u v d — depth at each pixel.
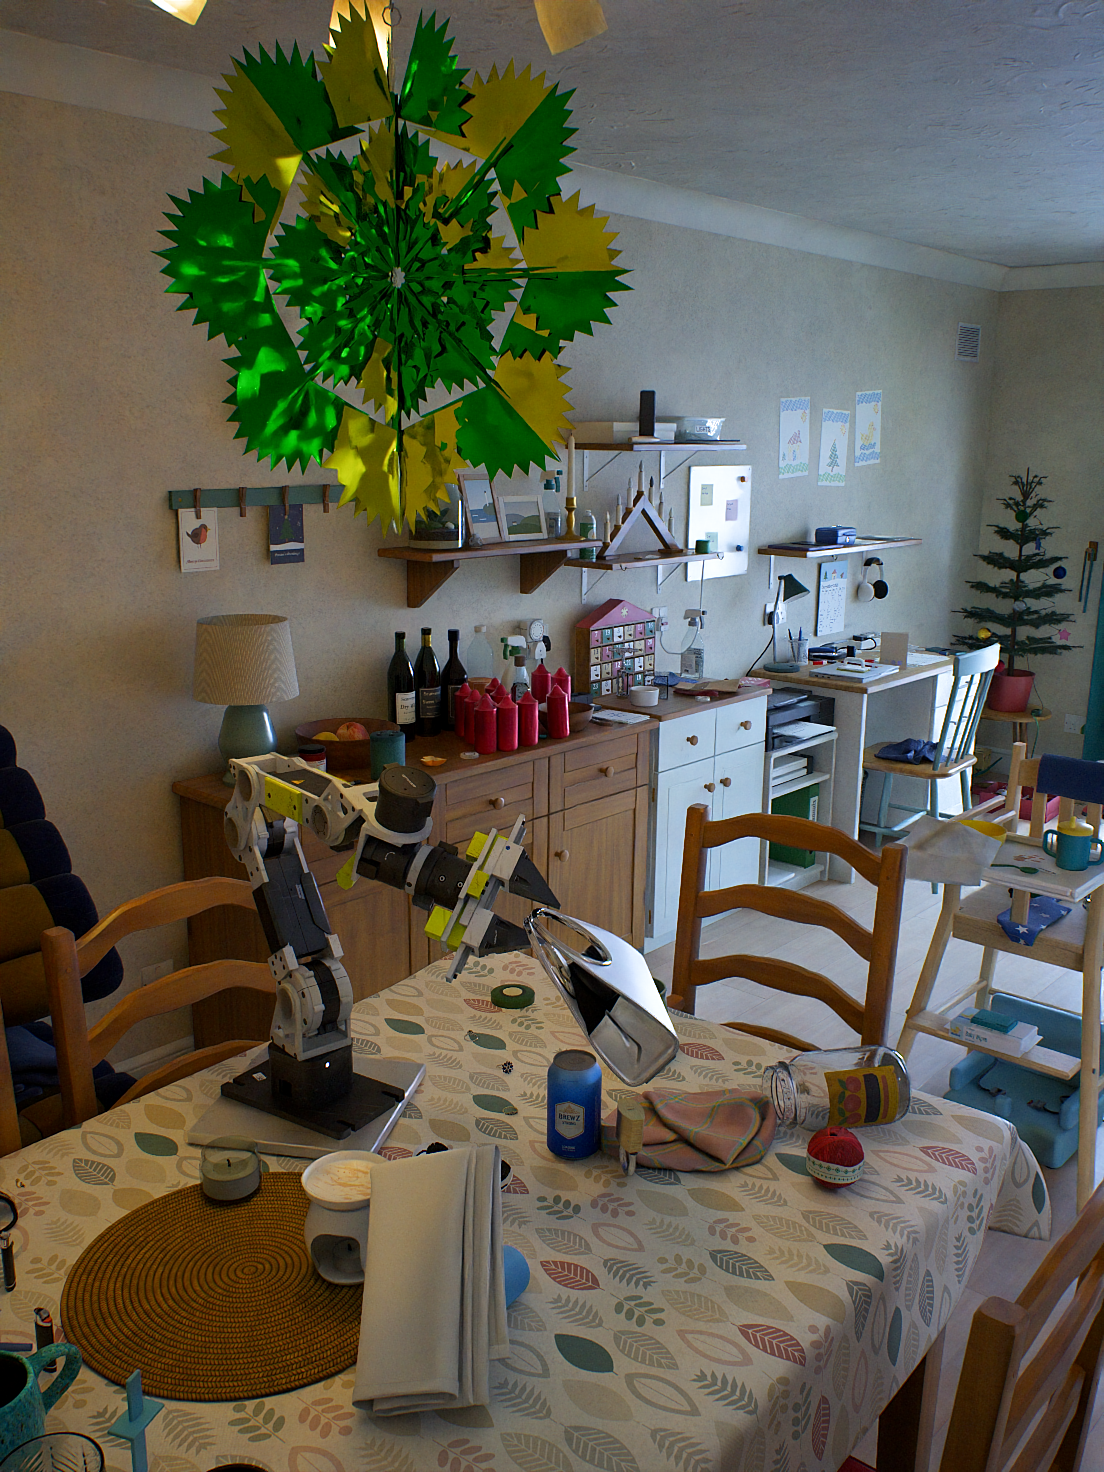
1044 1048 2.870
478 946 1.388
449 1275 1.192
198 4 1.249
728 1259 1.388
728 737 4.254
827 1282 1.347
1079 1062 2.809
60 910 1.939
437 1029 1.917
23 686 2.850
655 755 3.992
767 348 4.761
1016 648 5.985
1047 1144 2.954
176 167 2.922
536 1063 1.816
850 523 5.409
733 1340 1.260
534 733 3.520
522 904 3.589
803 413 5.005
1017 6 2.323
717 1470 1.127
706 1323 1.286
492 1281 1.212
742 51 2.625
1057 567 5.854
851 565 5.471
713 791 4.185
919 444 5.751
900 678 4.846
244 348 1.216
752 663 5.022
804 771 4.752
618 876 3.899
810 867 4.851
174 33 2.535
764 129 3.302
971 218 4.621
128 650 3.027
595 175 3.860
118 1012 1.760
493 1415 1.164
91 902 1.975
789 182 4.000
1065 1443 1.329
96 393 2.868
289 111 1.197
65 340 2.796
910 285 5.469
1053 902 3.044
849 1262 1.380
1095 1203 1.089
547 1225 1.445
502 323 3.750
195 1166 1.553
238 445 3.160
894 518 5.687
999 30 2.463
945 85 2.860
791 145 3.483
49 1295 1.318
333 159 1.239
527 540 3.828
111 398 2.896
